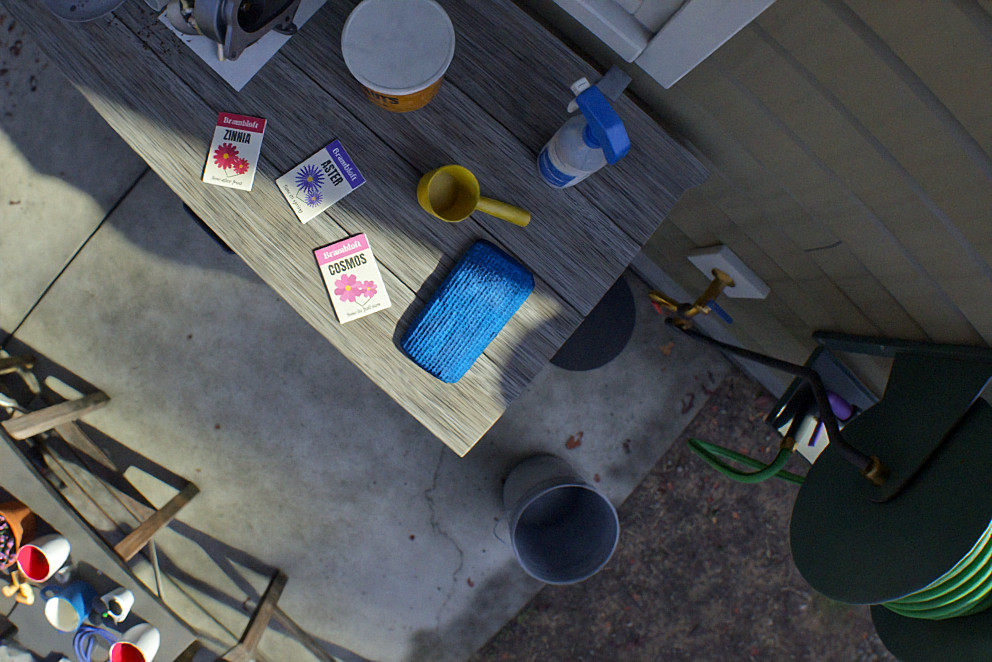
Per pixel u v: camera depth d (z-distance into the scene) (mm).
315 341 1706
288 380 1691
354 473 1646
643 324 1688
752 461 1198
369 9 803
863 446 752
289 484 1644
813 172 694
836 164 639
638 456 1629
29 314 1747
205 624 1577
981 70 383
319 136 911
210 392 1690
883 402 753
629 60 792
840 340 939
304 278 880
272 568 1604
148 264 1751
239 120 913
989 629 514
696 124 836
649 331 1684
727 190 915
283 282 879
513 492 1482
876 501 635
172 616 1059
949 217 530
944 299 649
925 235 590
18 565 1073
